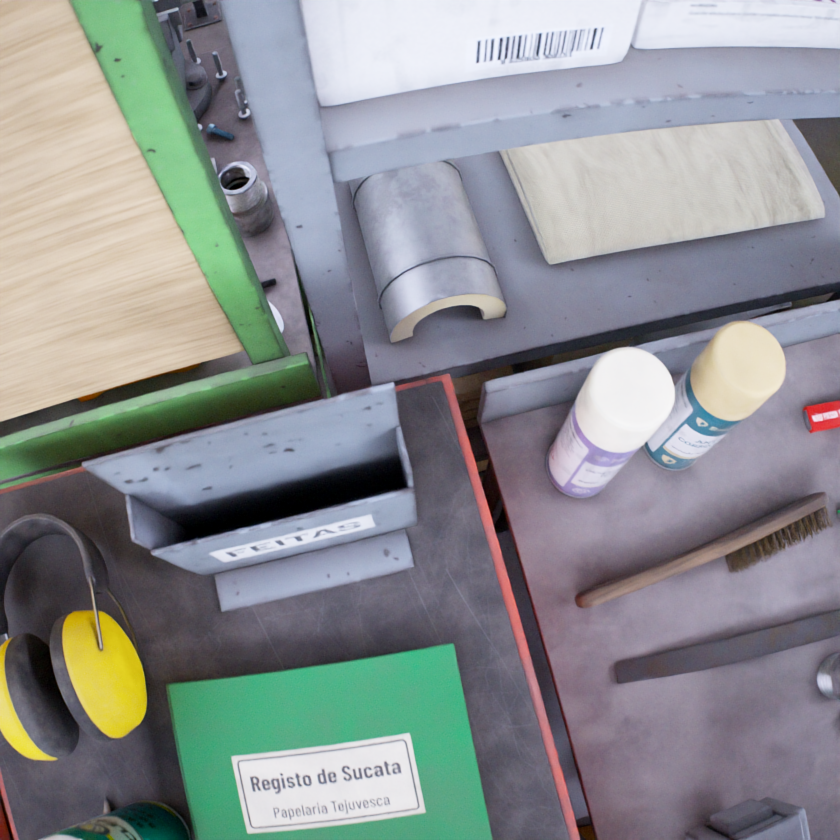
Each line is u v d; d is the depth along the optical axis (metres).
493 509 0.888
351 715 0.475
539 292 0.759
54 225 0.380
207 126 0.816
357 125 0.389
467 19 0.350
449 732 0.471
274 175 0.384
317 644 0.510
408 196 0.713
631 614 0.632
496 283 0.716
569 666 0.618
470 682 0.501
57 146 0.323
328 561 0.527
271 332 0.580
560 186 0.767
